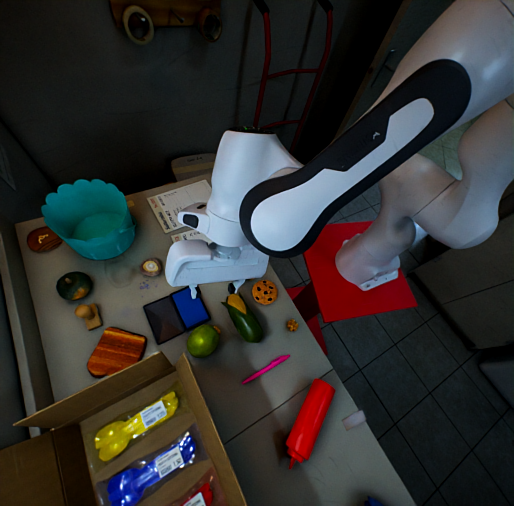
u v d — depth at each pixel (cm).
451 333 180.5
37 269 65.9
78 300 64.1
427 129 23.4
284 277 178.2
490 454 148.6
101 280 67.3
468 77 22.5
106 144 130.7
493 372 164.4
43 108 106.2
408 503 56.7
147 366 45.1
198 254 42.6
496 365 161.8
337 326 168.3
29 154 117.8
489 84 23.5
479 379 168.3
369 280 81.6
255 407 60.0
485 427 155.0
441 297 177.5
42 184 118.3
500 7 21.7
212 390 60.1
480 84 23.2
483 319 159.1
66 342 59.5
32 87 99.4
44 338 59.2
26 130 109.8
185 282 45.5
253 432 57.6
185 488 51.1
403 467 137.9
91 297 65.0
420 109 22.9
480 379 168.4
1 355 48.1
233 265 48.6
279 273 179.0
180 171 151.1
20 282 60.6
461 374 167.7
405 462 139.2
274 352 66.5
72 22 90.4
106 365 57.6
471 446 148.7
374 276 78.1
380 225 63.7
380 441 141.6
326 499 54.5
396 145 24.2
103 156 135.2
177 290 68.1
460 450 146.7
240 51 125.1
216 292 71.3
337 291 79.2
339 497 55.0
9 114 102.8
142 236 75.2
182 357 44.3
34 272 65.4
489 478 142.8
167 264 44.6
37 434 46.2
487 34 22.3
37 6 83.6
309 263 82.1
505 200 166.4
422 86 22.4
